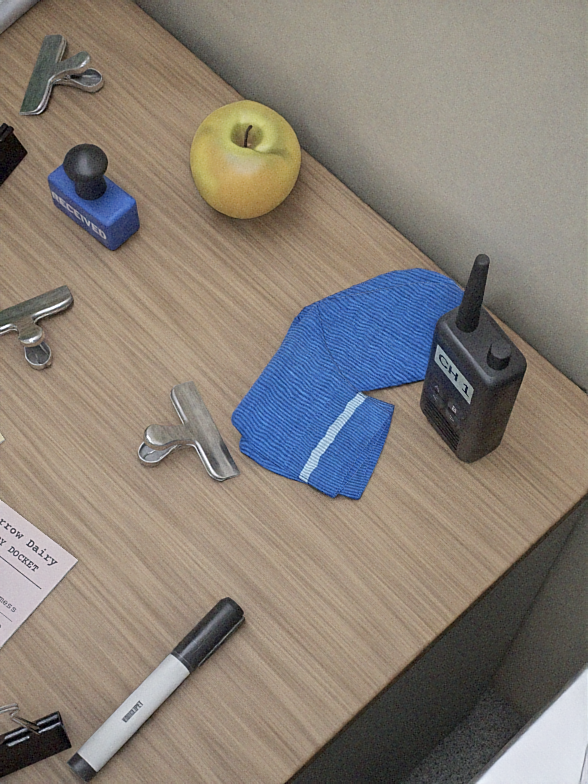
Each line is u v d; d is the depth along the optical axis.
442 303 0.928
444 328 0.796
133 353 0.917
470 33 0.784
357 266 0.949
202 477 0.876
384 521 0.864
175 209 0.969
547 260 0.877
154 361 0.914
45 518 0.863
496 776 0.636
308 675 0.819
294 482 0.875
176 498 0.870
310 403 0.889
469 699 1.420
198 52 1.076
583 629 1.235
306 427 0.885
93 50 1.034
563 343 0.930
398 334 0.917
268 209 0.932
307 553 0.854
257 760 0.796
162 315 0.930
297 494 0.872
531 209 0.853
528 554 0.875
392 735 1.126
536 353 0.919
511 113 0.803
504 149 0.833
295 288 0.941
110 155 0.990
